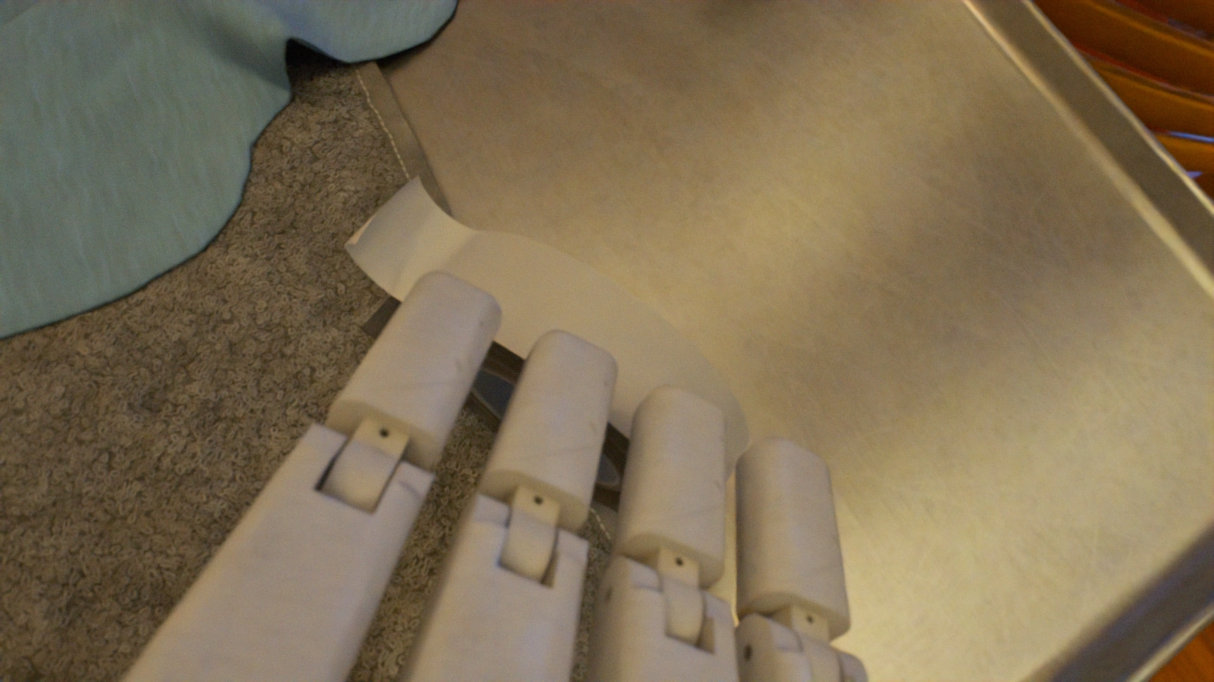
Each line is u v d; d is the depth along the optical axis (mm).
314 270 209
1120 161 277
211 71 225
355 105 233
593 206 237
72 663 164
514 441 79
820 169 258
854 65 281
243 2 214
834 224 250
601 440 87
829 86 274
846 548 207
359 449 70
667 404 96
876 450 220
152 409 188
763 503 94
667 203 242
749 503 97
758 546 90
